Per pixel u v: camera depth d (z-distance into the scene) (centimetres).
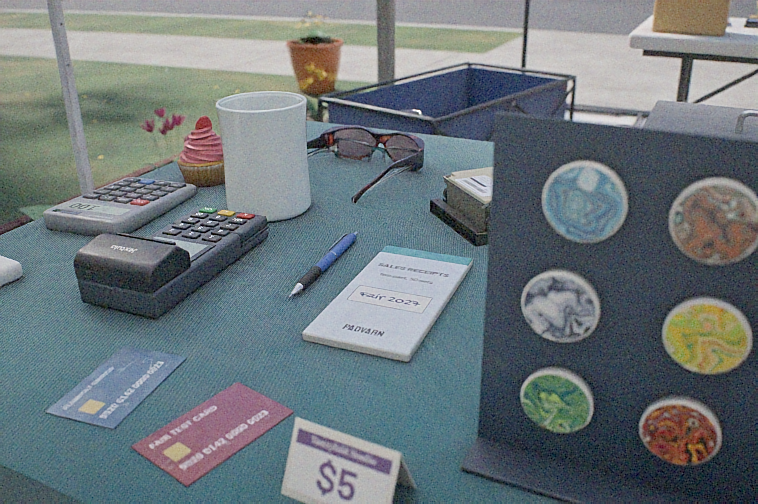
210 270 61.6
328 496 37.4
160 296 55.6
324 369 49.7
